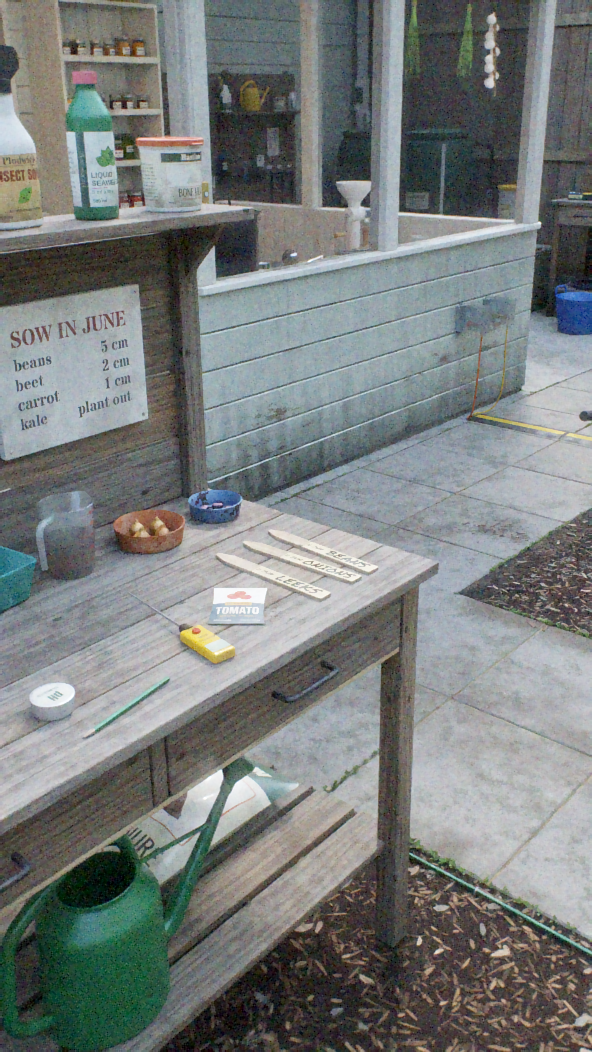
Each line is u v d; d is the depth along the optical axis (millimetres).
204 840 1629
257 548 1713
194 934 1671
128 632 1459
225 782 1642
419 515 3955
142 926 1445
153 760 1289
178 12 3253
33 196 1444
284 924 1688
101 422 1740
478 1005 1827
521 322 5389
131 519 1791
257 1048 1750
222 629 1467
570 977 1883
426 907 2045
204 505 1882
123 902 1438
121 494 1836
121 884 1582
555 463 4498
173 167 1606
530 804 2336
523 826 2266
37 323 1594
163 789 1317
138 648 1416
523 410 5261
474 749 2533
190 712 1279
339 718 2665
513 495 4144
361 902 2059
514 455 4607
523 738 2575
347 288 4200
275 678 1445
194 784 1367
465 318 4872
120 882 1580
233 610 1507
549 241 7846
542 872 2132
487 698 2746
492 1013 1811
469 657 2949
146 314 1778
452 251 4724
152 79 6573
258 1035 1765
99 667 1370
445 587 3372
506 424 5014
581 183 7548
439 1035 1770
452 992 1853
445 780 2420
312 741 2570
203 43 3321
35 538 1713
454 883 2106
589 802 2341
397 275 4443
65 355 1649
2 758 1183
